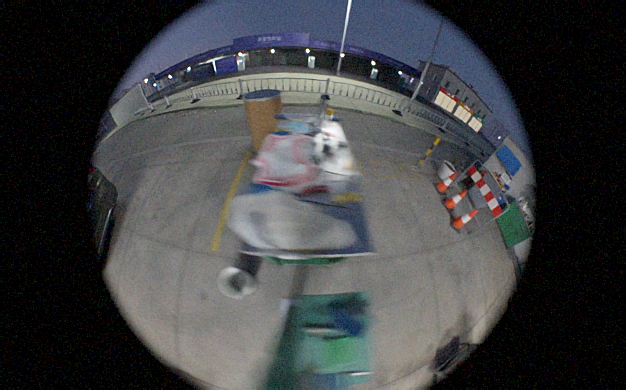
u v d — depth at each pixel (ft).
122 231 3.028
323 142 3.021
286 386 0.373
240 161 6.404
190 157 6.419
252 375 1.698
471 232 4.973
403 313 3.083
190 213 4.478
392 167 7.262
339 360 1.013
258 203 1.295
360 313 1.346
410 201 5.894
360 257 4.254
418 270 3.968
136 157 6.339
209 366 1.503
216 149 6.910
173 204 4.566
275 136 2.893
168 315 2.098
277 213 1.242
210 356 1.763
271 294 3.374
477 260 3.971
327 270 3.952
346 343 1.174
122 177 4.916
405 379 1.432
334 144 3.017
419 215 5.452
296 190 2.021
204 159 6.361
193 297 2.801
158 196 4.651
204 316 2.548
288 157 2.378
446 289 3.387
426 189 6.565
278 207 1.266
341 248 1.683
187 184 5.282
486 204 5.612
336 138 3.189
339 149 2.918
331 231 1.286
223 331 2.428
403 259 4.236
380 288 3.645
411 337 2.502
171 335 1.689
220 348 2.050
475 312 2.340
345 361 1.004
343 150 2.826
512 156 3.955
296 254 1.594
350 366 0.961
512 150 3.916
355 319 1.223
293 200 1.509
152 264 2.909
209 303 2.842
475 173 4.834
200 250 3.757
